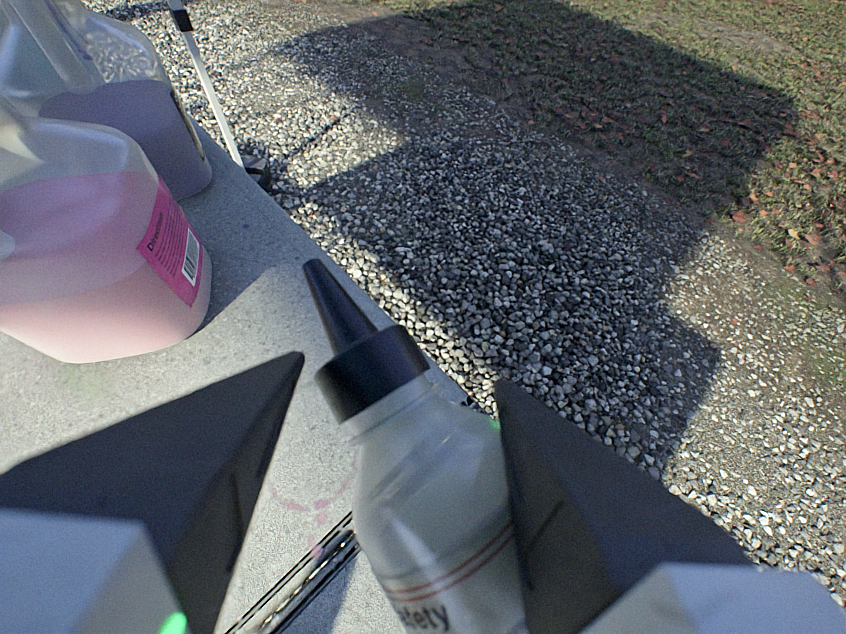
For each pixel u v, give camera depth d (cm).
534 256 151.3
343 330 10.3
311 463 30.7
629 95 261.3
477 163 187.5
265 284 41.1
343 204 158.8
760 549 95.1
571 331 132.2
